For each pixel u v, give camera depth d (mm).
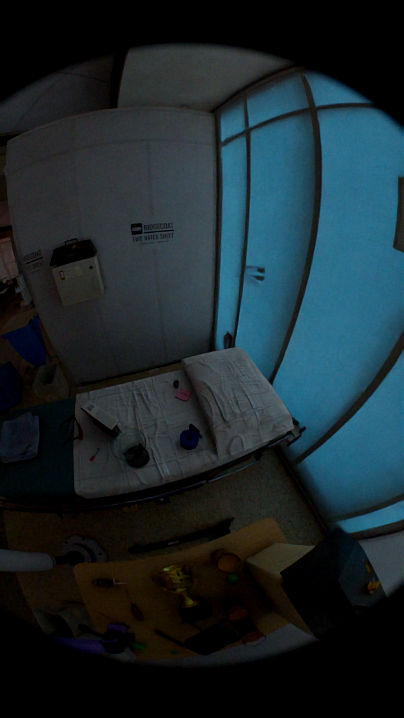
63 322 1522
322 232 601
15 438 775
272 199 781
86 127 521
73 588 424
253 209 960
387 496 371
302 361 984
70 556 560
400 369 411
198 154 945
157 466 763
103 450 815
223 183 1105
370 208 324
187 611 171
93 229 1143
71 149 625
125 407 1027
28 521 778
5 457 642
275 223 851
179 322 1972
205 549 394
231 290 1570
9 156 383
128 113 531
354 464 633
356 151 194
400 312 376
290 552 248
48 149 535
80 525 887
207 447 835
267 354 1310
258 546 380
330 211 506
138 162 893
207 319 2064
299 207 649
